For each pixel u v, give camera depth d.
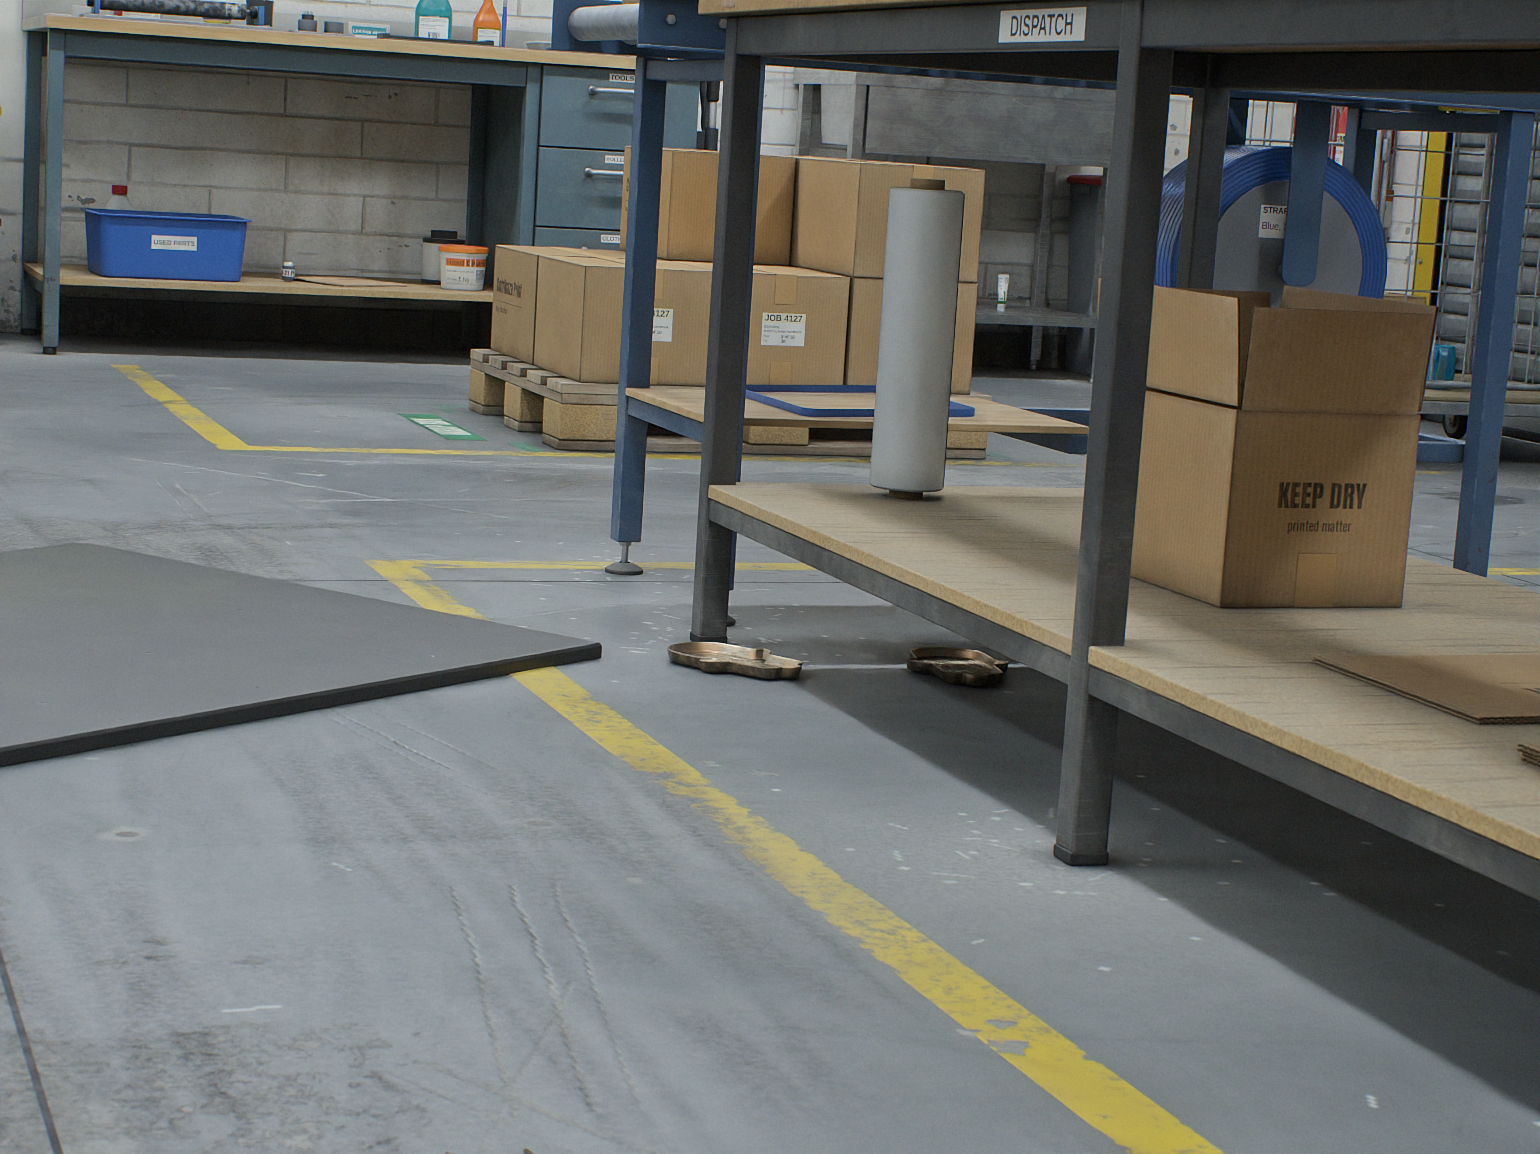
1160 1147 1.992
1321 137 4.318
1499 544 5.434
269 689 3.268
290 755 3.031
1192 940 2.531
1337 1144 2.025
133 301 8.155
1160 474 3.132
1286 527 3.027
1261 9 2.434
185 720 3.101
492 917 2.465
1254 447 2.996
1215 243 3.994
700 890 2.595
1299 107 4.296
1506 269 4.341
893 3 3.124
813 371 6.198
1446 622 3.016
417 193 8.383
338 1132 1.924
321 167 8.273
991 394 8.062
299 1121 1.940
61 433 5.759
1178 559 3.095
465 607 4.007
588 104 7.829
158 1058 2.049
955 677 3.654
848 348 6.219
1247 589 3.022
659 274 6.038
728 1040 2.171
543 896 2.542
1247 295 3.330
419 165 8.371
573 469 5.697
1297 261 4.340
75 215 8.058
